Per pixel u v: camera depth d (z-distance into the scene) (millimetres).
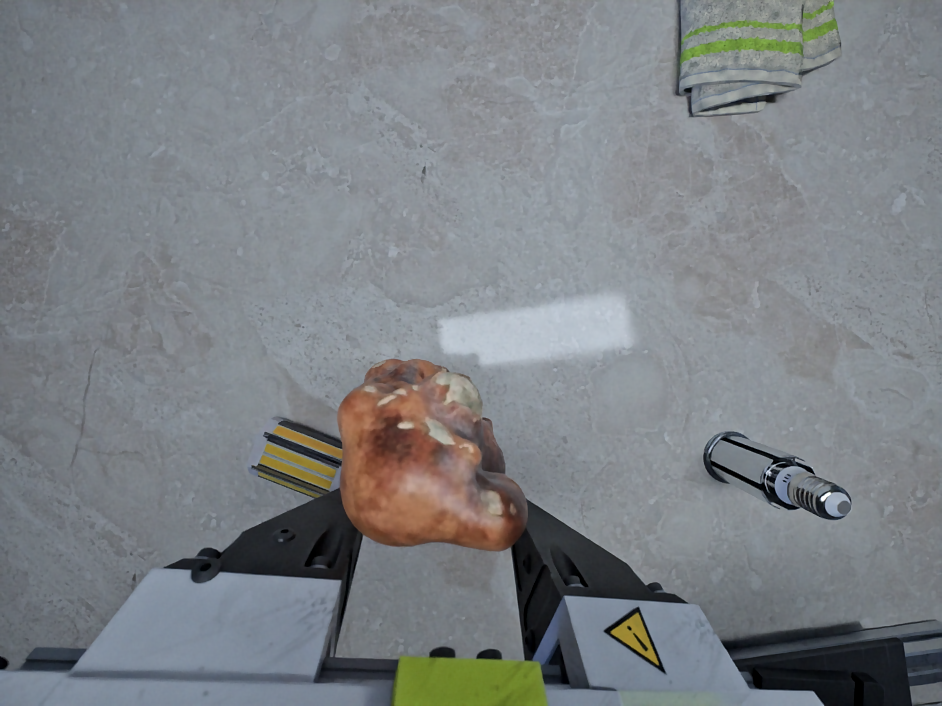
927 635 334
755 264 345
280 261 347
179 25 346
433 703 62
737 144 344
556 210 345
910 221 343
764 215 344
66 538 350
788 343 345
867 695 300
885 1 342
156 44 346
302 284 347
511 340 346
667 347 346
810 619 347
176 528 350
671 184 345
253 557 92
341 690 68
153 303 348
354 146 346
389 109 346
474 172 346
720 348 345
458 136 345
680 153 344
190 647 70
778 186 344
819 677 303
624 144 345
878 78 343
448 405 105
